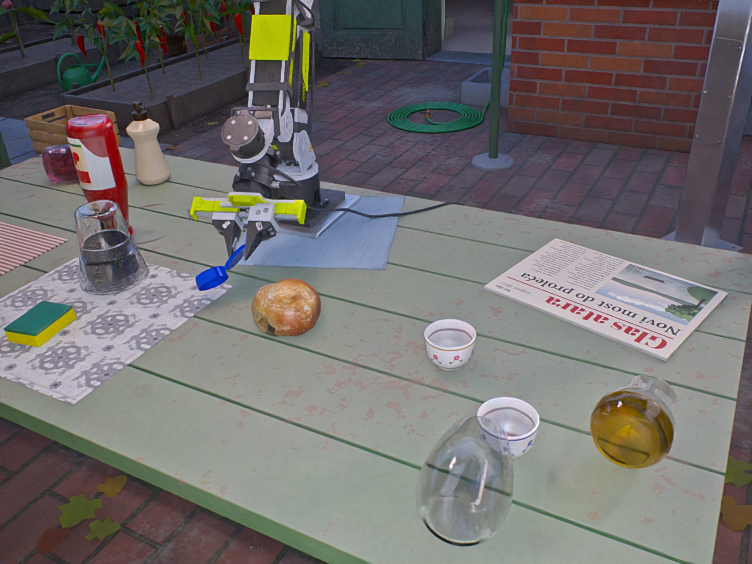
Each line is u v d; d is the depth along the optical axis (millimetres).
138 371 939
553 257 1147
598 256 1143
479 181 3390
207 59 5309
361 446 799
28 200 1477
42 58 5597
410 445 795
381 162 3674
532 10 3624
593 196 3176
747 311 997
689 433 791
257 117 1159
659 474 741
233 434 823
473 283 1098
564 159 3591
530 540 675
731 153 2471
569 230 1243
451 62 5517
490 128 3481
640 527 683
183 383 915
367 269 1153
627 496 717
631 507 704
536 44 3695
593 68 3613
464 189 3313
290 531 704
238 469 774
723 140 2412
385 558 665
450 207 1351
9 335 1005
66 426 849
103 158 1198
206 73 4916
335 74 5352
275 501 732
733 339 946
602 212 3027
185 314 1056
